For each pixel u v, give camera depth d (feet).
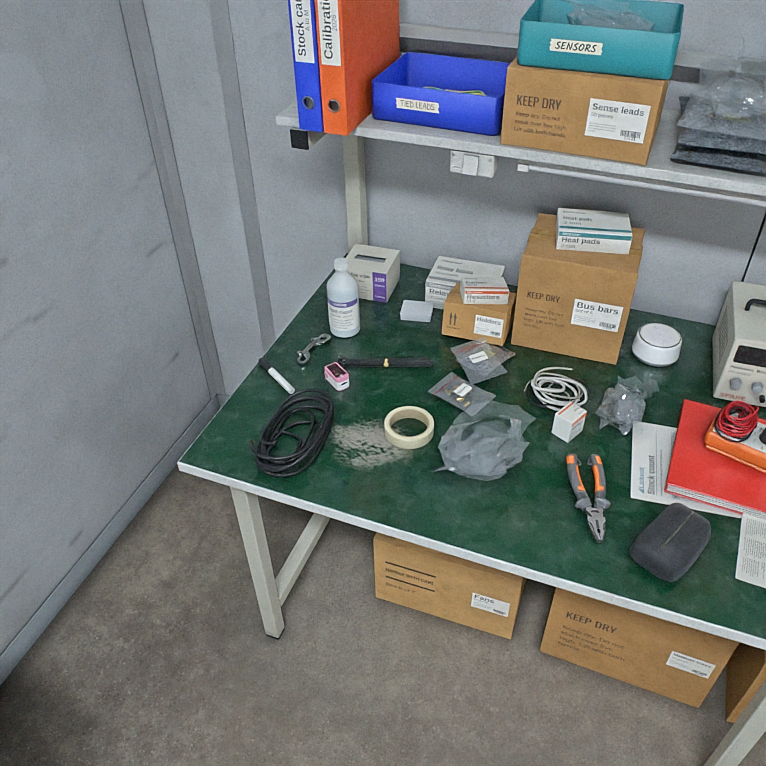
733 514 4.262
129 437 7.276
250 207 6.738
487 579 6.051
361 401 5.067
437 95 4.452
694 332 5.584
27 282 5.558
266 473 4.535
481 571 6.012
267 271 7.179
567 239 4.972
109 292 6.484
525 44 4.008
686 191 4.204
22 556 6.202
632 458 4.615
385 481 4.513
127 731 5.958
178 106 6.333
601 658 6.104
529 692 6.151
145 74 6.224
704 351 5.408
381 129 4.604
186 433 8.246
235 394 5.146
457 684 6.219
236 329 7.885
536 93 4.129
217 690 6.216
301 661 6.405
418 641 6.530
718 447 4.479
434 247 6.278
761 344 4.617
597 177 4.351
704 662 5.571
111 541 7.352
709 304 5.656
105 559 7.253
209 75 6.022
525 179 5.576
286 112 4.856
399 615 6.731
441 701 6.110
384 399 5.078
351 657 6.426
